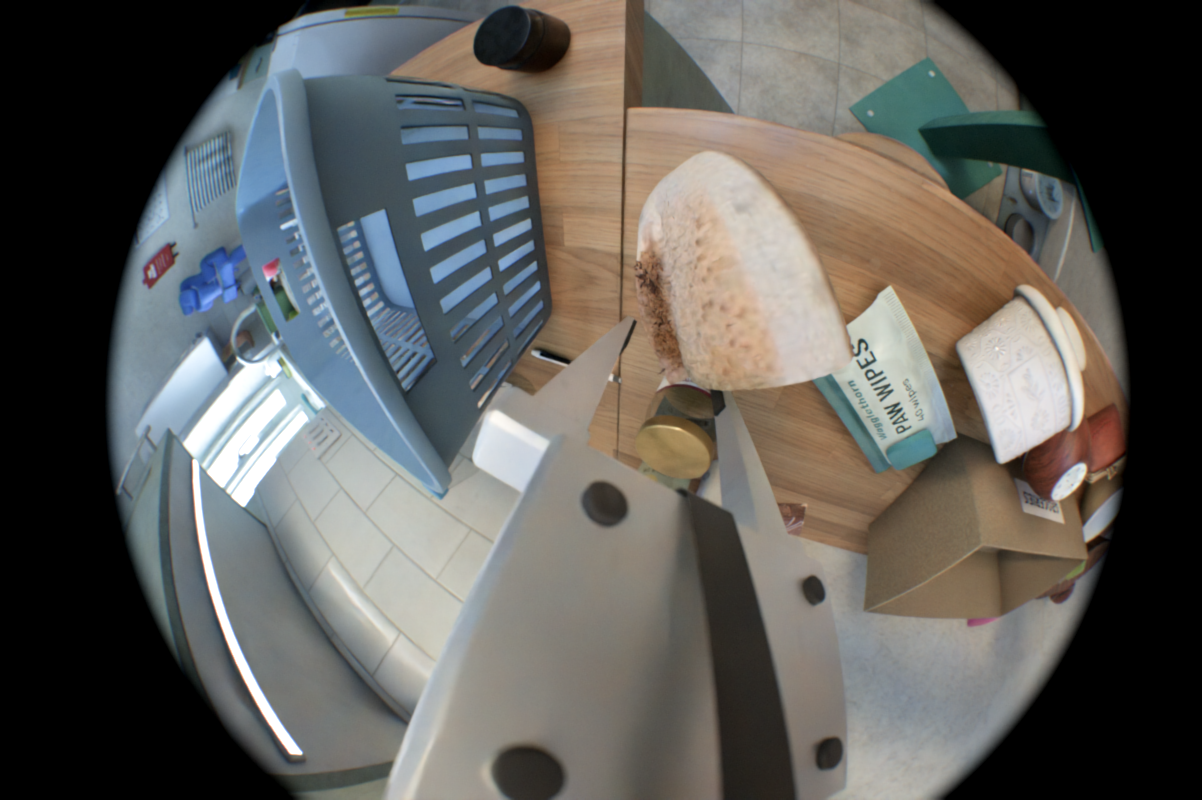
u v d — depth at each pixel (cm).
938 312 15.4
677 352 15.3
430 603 33.0
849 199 14.6
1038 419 6.7
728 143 16.0
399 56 41.0
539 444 5.7
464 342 21.0
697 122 15.7
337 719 10.8
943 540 16.6
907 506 25.0
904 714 16.0
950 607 19.9
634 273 26.4
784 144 14.3
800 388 26.4
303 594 27.8
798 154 14.3
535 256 27.0
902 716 15.9
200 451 50.7
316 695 11.5
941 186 19.5
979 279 11.5
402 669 25.0
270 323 81.8
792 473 33.7
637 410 38.1
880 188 12.8
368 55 31.2
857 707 20.4
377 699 20.2
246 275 72.9
